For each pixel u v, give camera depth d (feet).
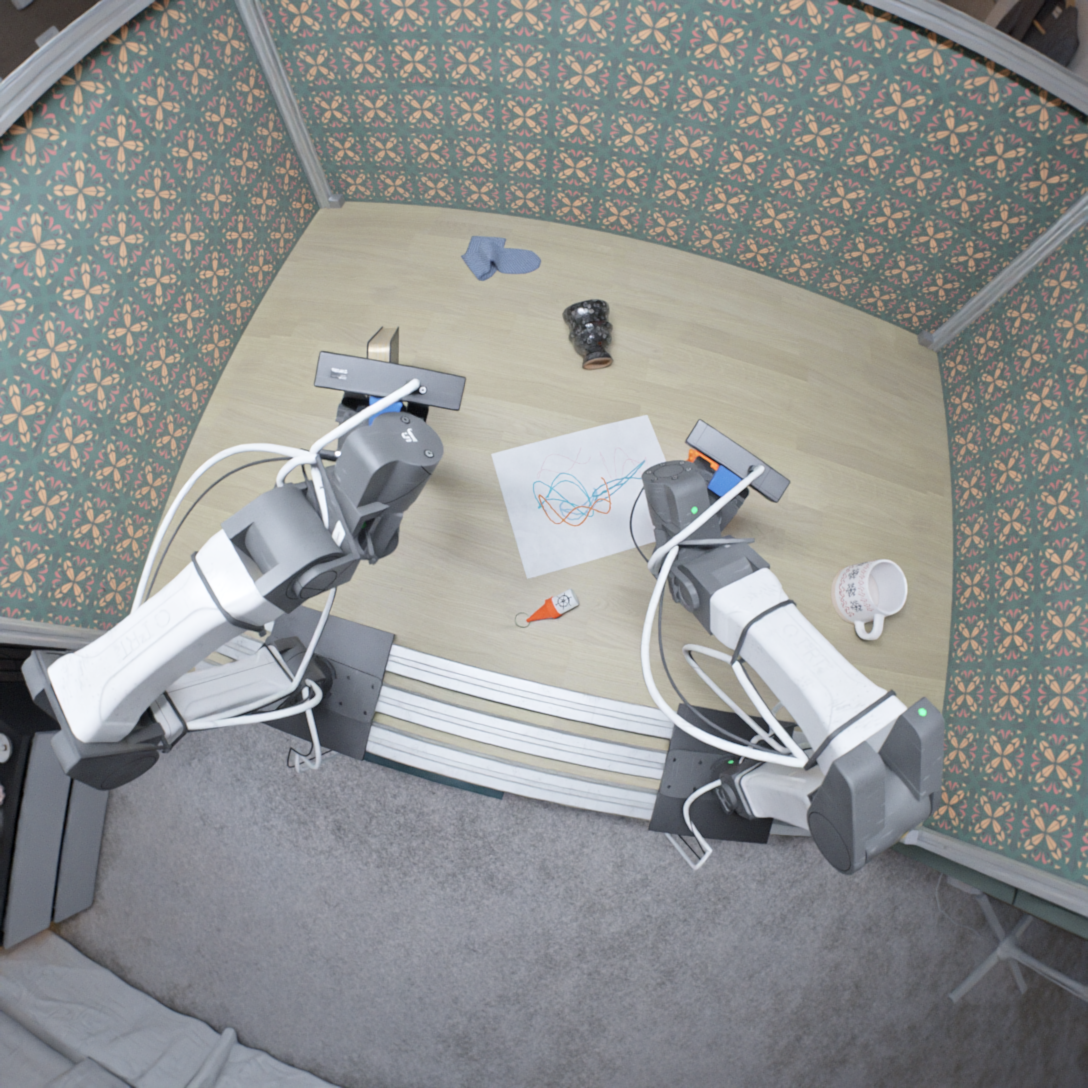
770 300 3.021
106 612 2.198
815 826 1.025
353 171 2.905
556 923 4.294
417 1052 3.799
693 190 2.586
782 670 1.134
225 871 4.275
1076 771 1.362
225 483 2.617
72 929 3.854
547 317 2.918
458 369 2.812
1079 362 1.692
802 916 4.272
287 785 4.586
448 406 1.320
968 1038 3.644
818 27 1.424
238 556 1.005
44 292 1.402
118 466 2.123
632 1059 3.818
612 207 2.892
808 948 4.159
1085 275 1.621
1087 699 1.417
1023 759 1.665
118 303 1.817
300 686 1.723
